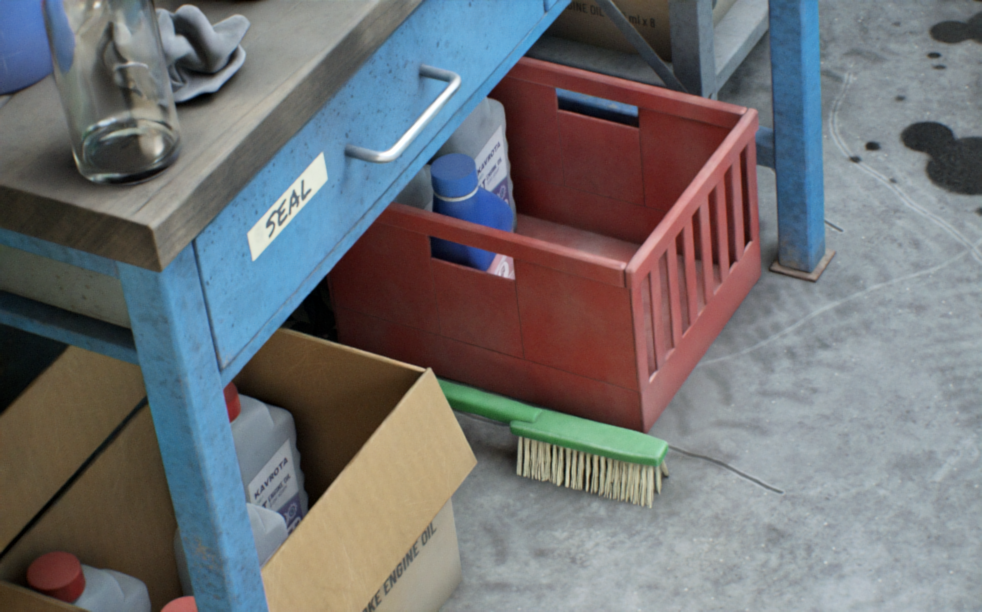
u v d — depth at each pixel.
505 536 2.680
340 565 2.364
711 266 2.817
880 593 2.565
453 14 2.089
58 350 2.674
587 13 3.078
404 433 2.438
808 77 2.789
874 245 2.974
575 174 2.998
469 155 2.894
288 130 1.873
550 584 2.621
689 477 2.718
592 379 2.759
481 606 2.608
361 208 2.034
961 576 2.571
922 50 3.254
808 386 2.805
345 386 2.548
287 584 2.310
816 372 2.821
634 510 2.689
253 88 1.865
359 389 2.540
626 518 2.681
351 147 1.990
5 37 1.865
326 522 2.352
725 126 2.839
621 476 2.729
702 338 2.843
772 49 2.781
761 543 2.634
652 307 2.706
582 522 2.684
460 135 2.873
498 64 2.175
